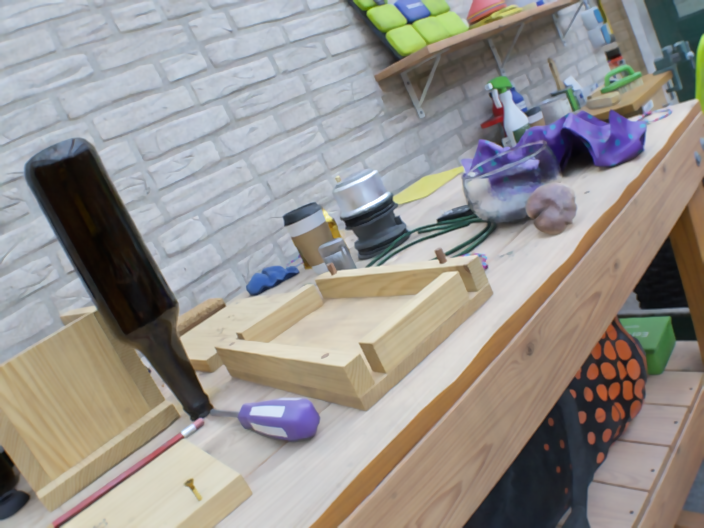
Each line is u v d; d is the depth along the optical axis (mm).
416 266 514
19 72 870
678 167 692
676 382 888
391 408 370
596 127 712
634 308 1462
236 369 555
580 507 646
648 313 1097
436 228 768
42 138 885
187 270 1026
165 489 361
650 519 704
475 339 409
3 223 836
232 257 1089
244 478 374
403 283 531
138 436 506
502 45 1752
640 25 2869
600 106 1688
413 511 342
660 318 984
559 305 468
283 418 370
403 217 975
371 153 1346
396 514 333
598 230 529
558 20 2025
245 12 1159
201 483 348
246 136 1136
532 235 568
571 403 690
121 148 969
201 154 1067
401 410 362
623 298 547
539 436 679
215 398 543
